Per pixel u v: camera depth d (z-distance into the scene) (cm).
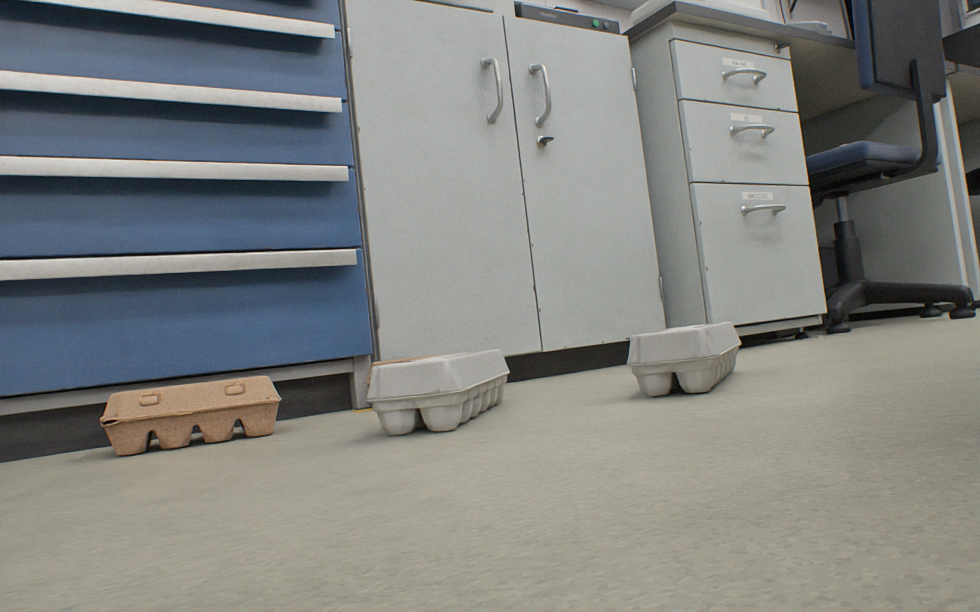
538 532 31.1
